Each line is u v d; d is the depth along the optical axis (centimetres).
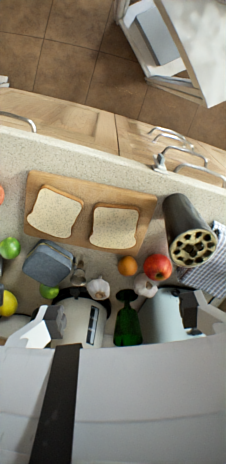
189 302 13.0
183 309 12.8
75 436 6.3
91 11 109.4
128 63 120.0
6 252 56.3
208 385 7.0
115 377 8.5
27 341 12.3
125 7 80.0
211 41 39.2
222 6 35.8
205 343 9.0
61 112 93.6
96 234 54.1
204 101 45.3
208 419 5.9
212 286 54.6
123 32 112.9
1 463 5.2
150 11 87.0
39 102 101.7
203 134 132.2
